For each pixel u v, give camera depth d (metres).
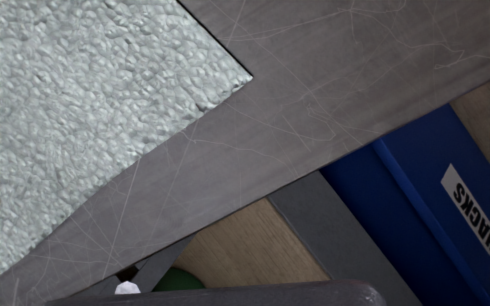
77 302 0.129
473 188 1.281
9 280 0.482
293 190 0.969
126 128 0.424
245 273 0.989
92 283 0.466
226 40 0.396
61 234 0.460
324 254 0.965
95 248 0.457
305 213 0.968
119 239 0.451
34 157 0.446
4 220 0.465
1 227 0.467
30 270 0.475
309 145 0.402
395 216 1.403
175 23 0.398
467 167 1.289
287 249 0.962
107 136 0.429
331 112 0.393
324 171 1.411
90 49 0.416
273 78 0.396
